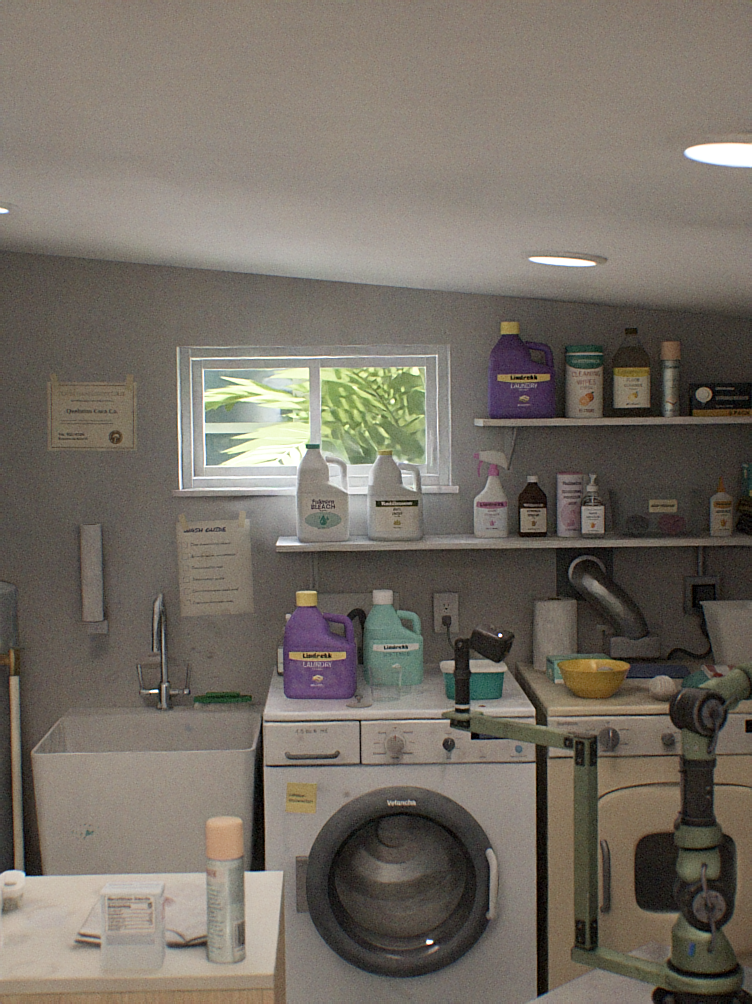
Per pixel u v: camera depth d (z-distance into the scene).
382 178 2.373
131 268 4.409
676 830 2.494
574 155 2.022
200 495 4.440
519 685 4.129
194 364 4.560
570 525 4.327
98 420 4.434
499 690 3.917
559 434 4.478
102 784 3.902
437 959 3.794
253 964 2.302
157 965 2.287
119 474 4.447
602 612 4.412
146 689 4.433
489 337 4.454
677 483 4.499
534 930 3.849
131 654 4.482
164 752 3.897
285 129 2.018
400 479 4.284
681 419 4.233
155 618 4.230
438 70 1.591
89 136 2.217
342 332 4.440
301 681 3.943
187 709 4.438
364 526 4.479
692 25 1.329
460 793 3.820
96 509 4.451
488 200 2.512
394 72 1.619
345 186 2.496
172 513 4.459
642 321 4.464
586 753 2.605
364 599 4.473
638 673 4.248
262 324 4.431
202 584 4.474
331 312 4.435
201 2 1.399
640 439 4.487
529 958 3.853
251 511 4.466
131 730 4.373
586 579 4.395
